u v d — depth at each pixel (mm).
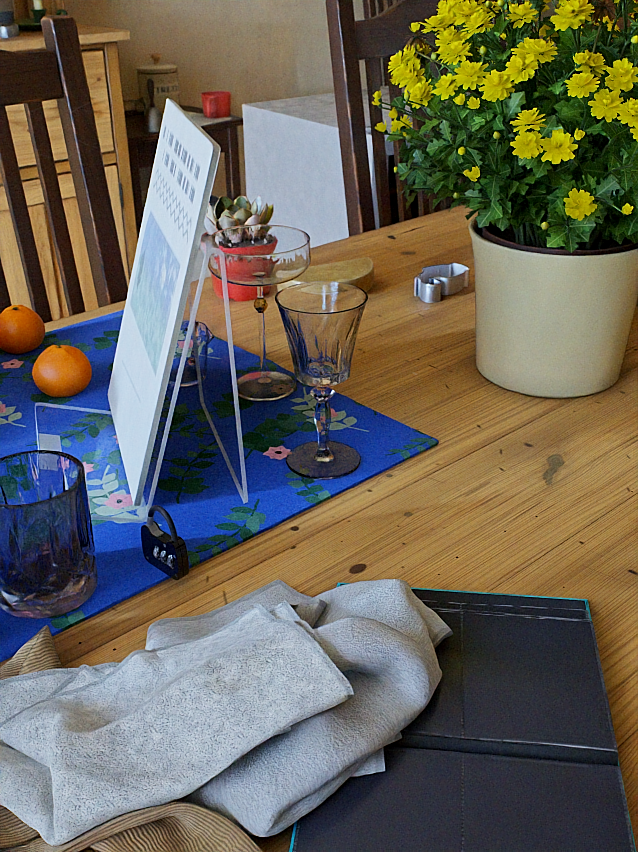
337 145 1835
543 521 794
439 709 588
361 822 520
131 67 3005
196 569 742
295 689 544
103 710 586
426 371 1061
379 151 1626
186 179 764
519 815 522
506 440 918
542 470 868
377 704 568
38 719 562
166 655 615
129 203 2625
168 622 662
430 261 1402
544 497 827
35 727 558
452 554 755
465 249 1451
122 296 1358
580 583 720
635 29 839
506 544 766
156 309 813
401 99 944
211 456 892
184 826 521
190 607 701
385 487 845
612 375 1005
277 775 521
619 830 513
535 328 959
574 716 581
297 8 3352
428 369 1066
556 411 971
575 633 648
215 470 870
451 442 916
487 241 950
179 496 831
